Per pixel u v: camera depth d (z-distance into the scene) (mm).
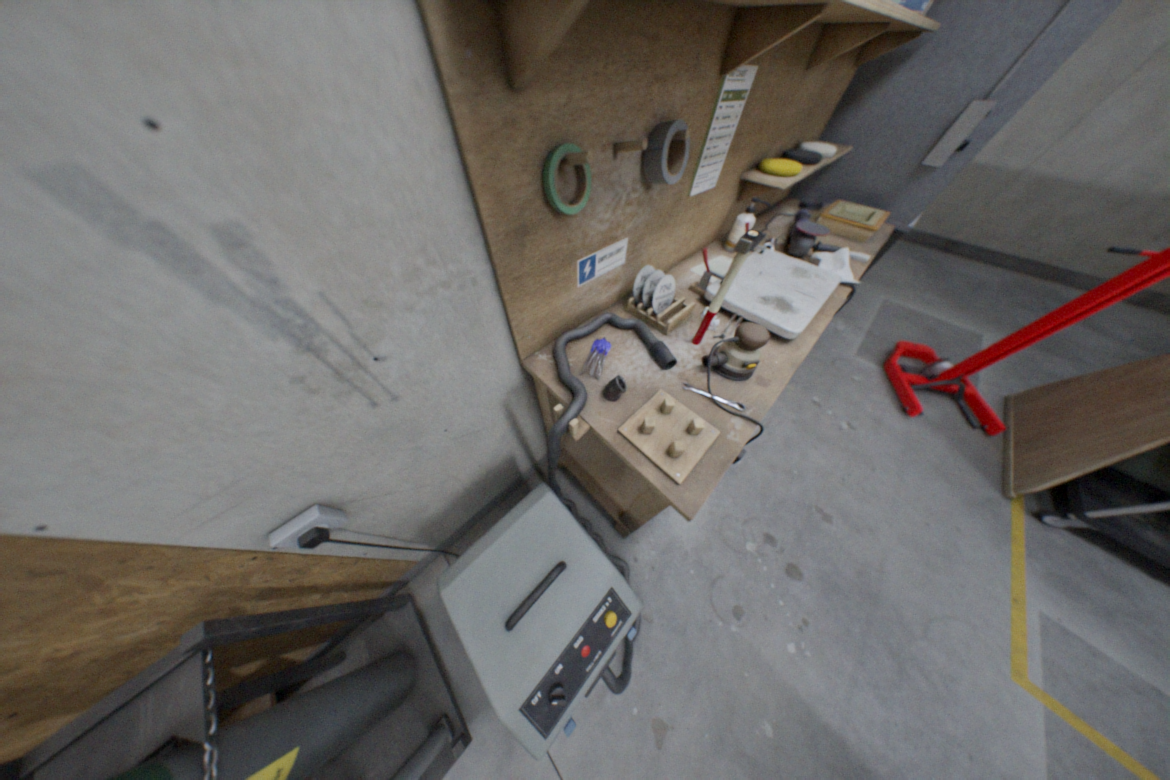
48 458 283
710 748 856
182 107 225
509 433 952
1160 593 1121
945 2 996
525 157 423
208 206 261
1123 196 2233
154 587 431
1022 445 1455
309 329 374
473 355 616
